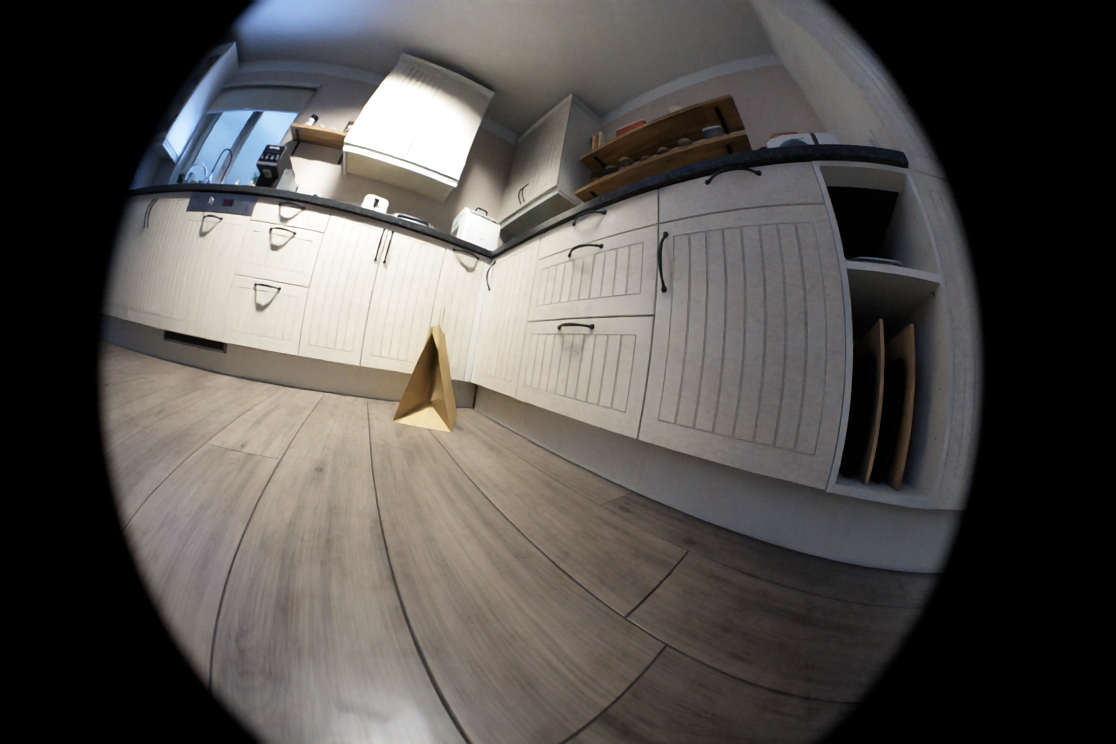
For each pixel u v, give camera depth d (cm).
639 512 56.4
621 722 9.3
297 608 11.9
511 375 116.0
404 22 65.8
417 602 21.8
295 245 79.6
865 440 23.7
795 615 14.6
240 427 36.8
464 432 103.0
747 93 67.7
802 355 34.2
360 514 34.2
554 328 96.6
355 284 104.2
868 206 20.2
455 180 150.3
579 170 158.6
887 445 18.0
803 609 14.7
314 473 38.9
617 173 123.6
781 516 36.1
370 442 66.0
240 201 49.9
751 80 61.6
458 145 144.3
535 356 104.1
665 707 10.0
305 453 44.4
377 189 144.4
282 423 52.5
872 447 19.8
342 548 24.9
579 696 13.0
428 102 121.4
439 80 120.2
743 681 9.3
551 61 119.7
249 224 58.1
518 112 180.4
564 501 59.1
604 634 21.6
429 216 174.7
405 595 22.2
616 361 73.2
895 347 18.8
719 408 48.6
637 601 27.2
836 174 22.0
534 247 114.8
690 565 34.6
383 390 124.9
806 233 31.6
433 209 175.7
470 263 142.7
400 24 66.5
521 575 31.7
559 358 92.5
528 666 16.6
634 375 67.9
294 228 77.2
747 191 42.7
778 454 36.1
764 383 40.8
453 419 113.4
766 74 50.8
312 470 39.6
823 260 29.0
